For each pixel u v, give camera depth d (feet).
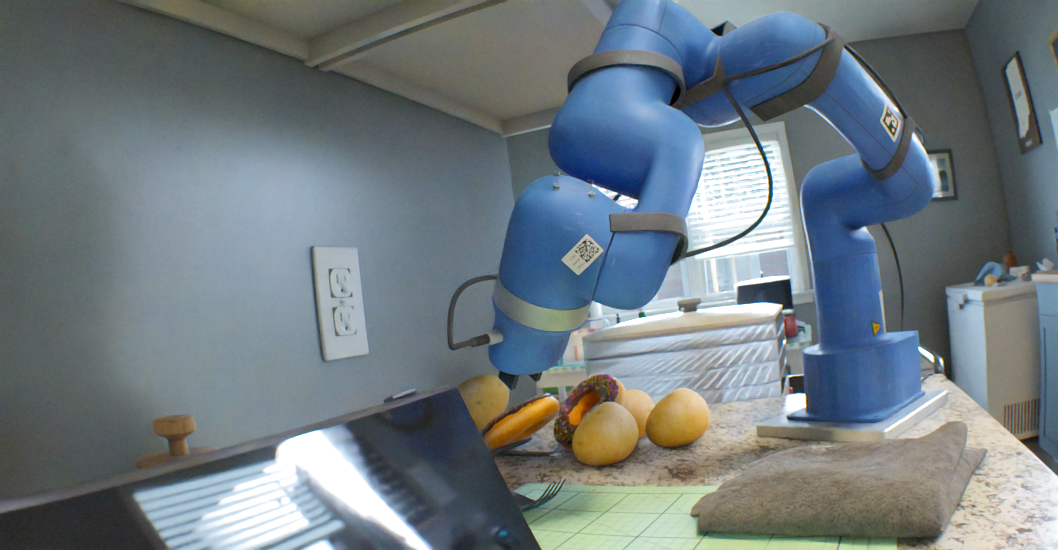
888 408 1.942
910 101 12.535
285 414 1.819
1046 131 8.348
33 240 1.126
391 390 2.319
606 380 2.515
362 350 2.180
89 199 1.289
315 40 2.068
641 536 1.428
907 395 1.998
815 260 2.171
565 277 1.544
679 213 1.535
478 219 3.118
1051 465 6.694
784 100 1.699
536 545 0.760
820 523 1.170
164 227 1.508
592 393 2.569
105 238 1.327
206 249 1.637
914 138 1.772
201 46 1.663
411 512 0.597
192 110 1.627
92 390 1.227
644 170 1.601
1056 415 6.422
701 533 1.376
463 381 2.784
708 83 1.785
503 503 0.752
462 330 2.841
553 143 1.689
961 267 12.028
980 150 11.793
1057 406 6.403
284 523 0.452
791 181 13.736
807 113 13.609
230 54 1.775
